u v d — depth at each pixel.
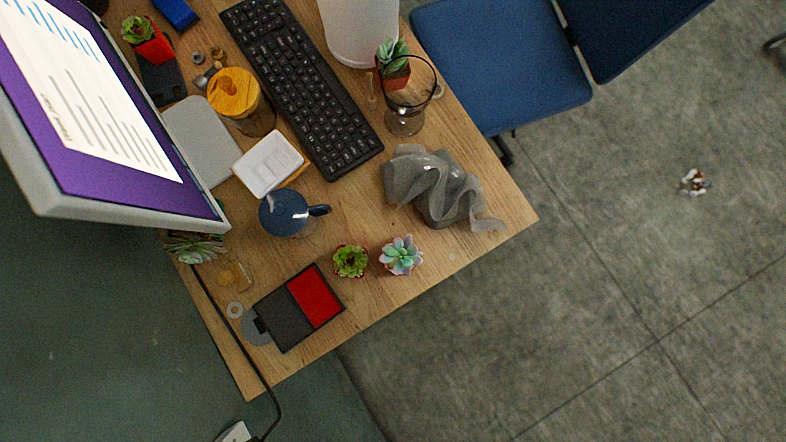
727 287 1.347
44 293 0.381
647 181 1.407
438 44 0.989
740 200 1.395
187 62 0.696
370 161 0.666
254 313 0.624
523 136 1.435
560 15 1.512
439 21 1.004
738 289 1.346
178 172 0.478
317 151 0.643
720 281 1.350
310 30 0.705
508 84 0.963
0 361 0.308
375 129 0.675
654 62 1.480
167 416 0.440
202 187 0.522
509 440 1.271
